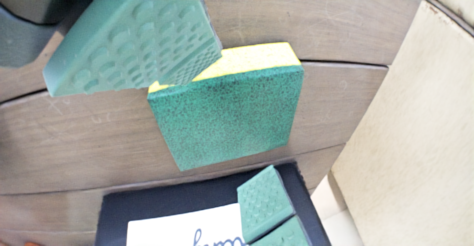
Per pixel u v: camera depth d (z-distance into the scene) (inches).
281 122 5.30
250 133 5.25
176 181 8.06
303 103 7.06
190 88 3.75
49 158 4.89
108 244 5.77
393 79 14.66
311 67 5.98
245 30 4.57
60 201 6.61
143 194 7.42
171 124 4.20
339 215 23.90
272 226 2.80
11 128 3.49
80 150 5.23
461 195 8.64
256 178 3.87
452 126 9.46
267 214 2.83
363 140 19.24
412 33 11.99
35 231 7.80
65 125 4.42
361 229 19.77
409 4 5.11
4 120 3.20
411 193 13.29
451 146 9.59
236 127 4.91
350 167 21.62
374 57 6.47
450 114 9.57
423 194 12.06
